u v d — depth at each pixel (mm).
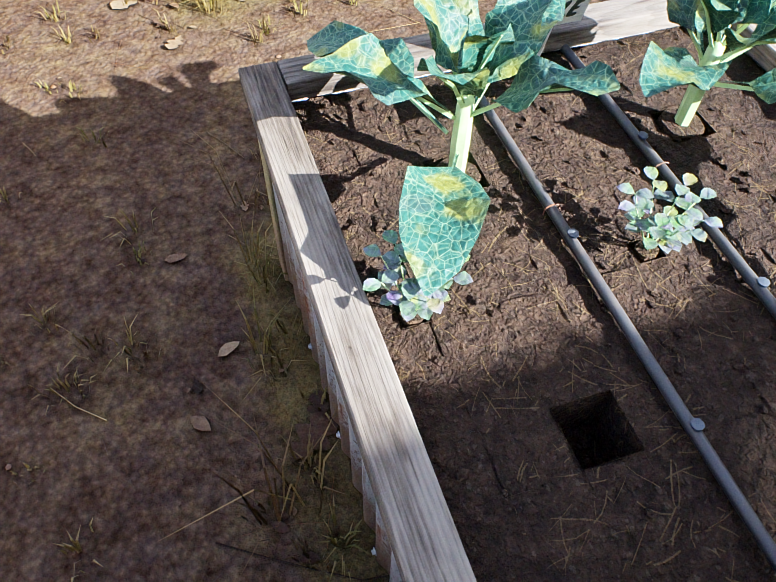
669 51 947
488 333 861
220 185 1639
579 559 701
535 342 857
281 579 1112
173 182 1643
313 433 1260
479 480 748
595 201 1007
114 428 1264
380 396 754
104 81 1864
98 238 1534
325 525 1166
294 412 1289
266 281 1421
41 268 1480
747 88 994
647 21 1221
